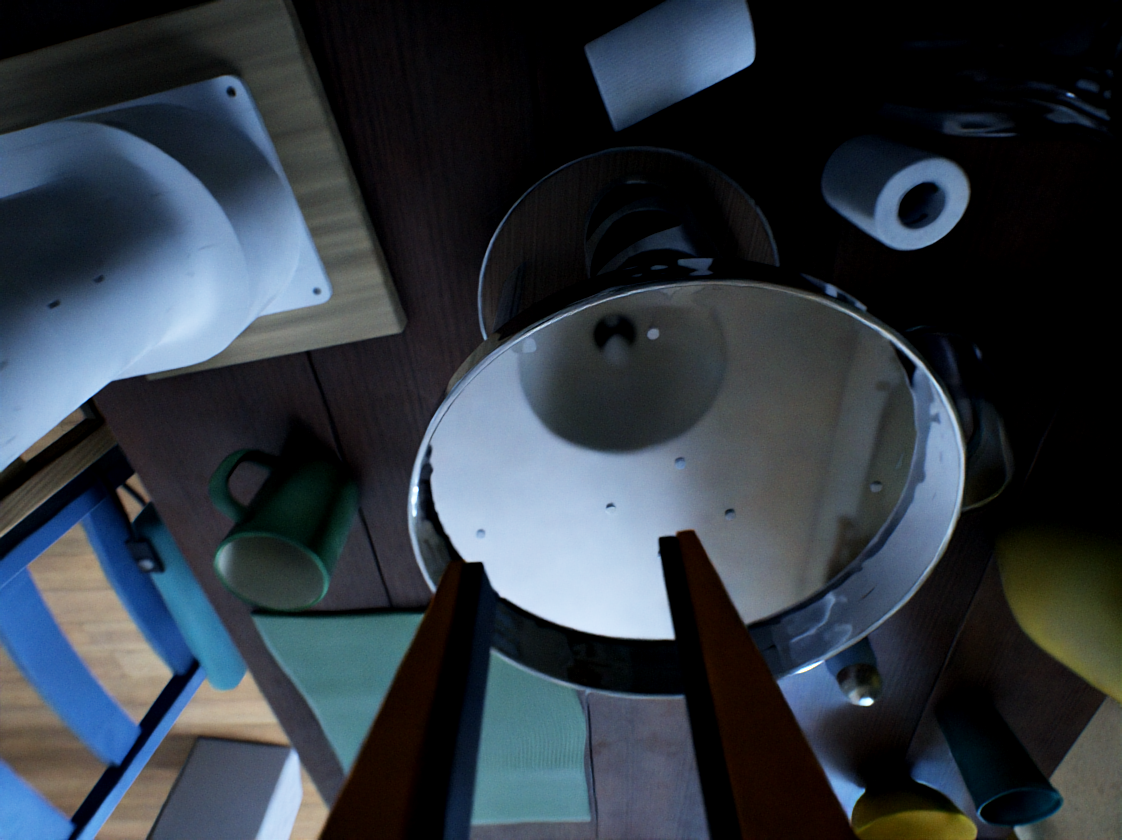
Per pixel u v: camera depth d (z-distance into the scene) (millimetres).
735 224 350
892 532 225
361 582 559
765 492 217
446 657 57
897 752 686
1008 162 350
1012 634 571
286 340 408
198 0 319
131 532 657
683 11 283
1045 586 426
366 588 564
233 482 498
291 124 335
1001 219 367
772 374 191
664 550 62
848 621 245
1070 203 361
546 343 187
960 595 545
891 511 220
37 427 214
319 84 333
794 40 320
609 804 770
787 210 368
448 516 228
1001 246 376
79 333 225
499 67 331
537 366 192
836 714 650
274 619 587
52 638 669
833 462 209
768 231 349
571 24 320
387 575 553
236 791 1977
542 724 673
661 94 300
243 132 333
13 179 282
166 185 282
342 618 583
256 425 466
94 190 263
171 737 2128
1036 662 592
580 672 267
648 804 767
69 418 1394
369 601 573
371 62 332
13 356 199
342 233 367
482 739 694
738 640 51
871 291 394
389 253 390
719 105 338
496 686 637
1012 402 436
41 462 559
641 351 188
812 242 378
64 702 689
